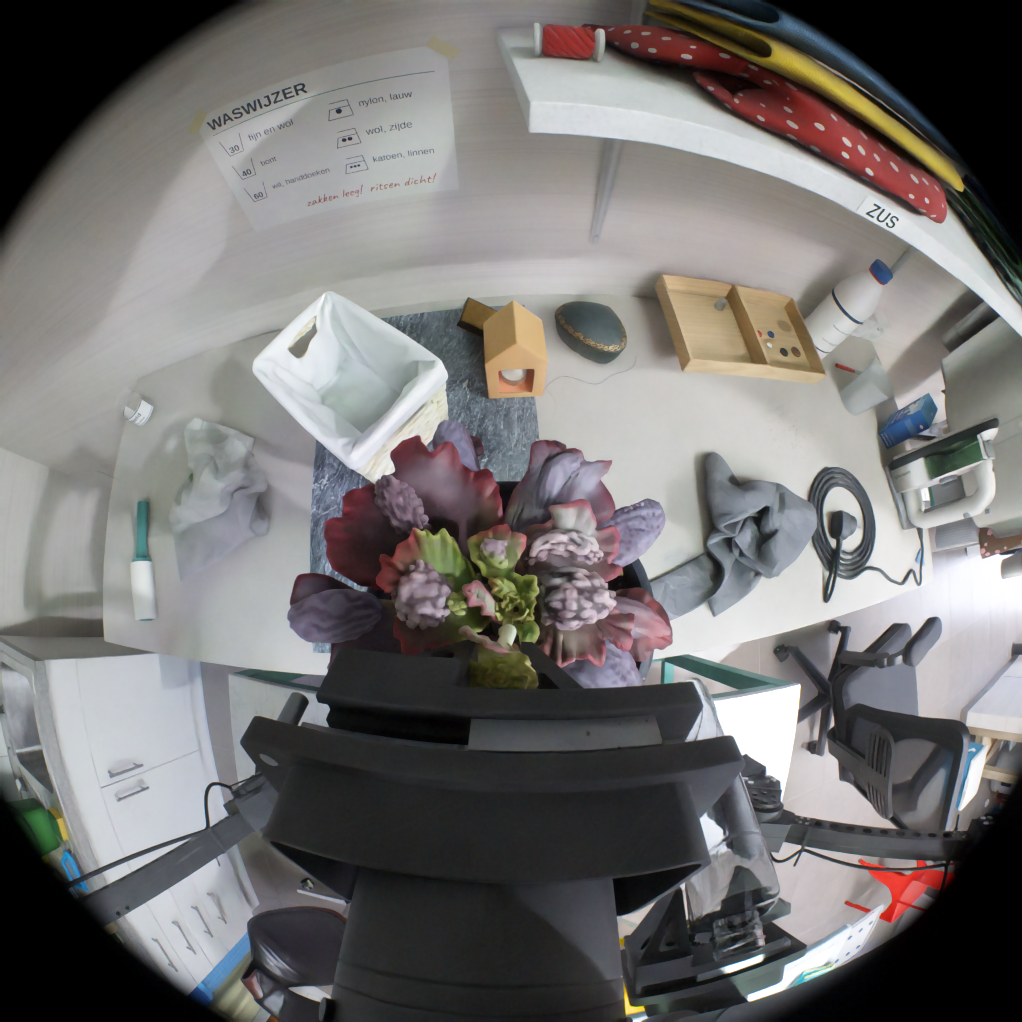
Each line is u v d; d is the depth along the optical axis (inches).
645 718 2.89
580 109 4.13
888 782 19.73
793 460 21.22
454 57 7.82
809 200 12.78
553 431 21.60
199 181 10.28
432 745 2.88
